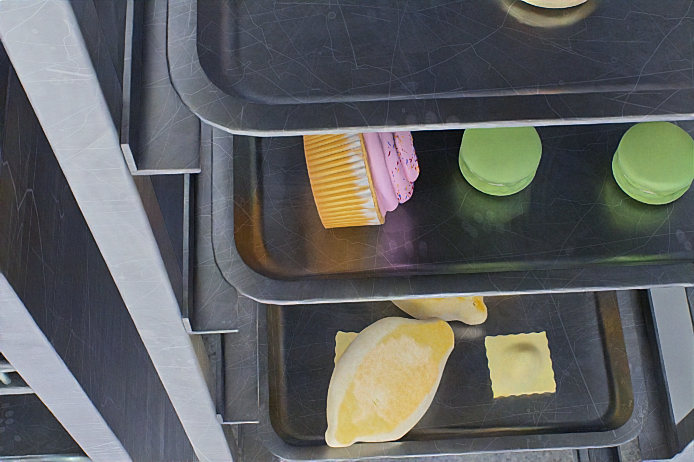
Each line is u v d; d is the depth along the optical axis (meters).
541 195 0.605
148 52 0.420
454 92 0.432
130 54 0.396
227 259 0.565
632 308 0.922
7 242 0.516
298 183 0.607
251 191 0.600
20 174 0.544
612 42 0.444
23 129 0.554
